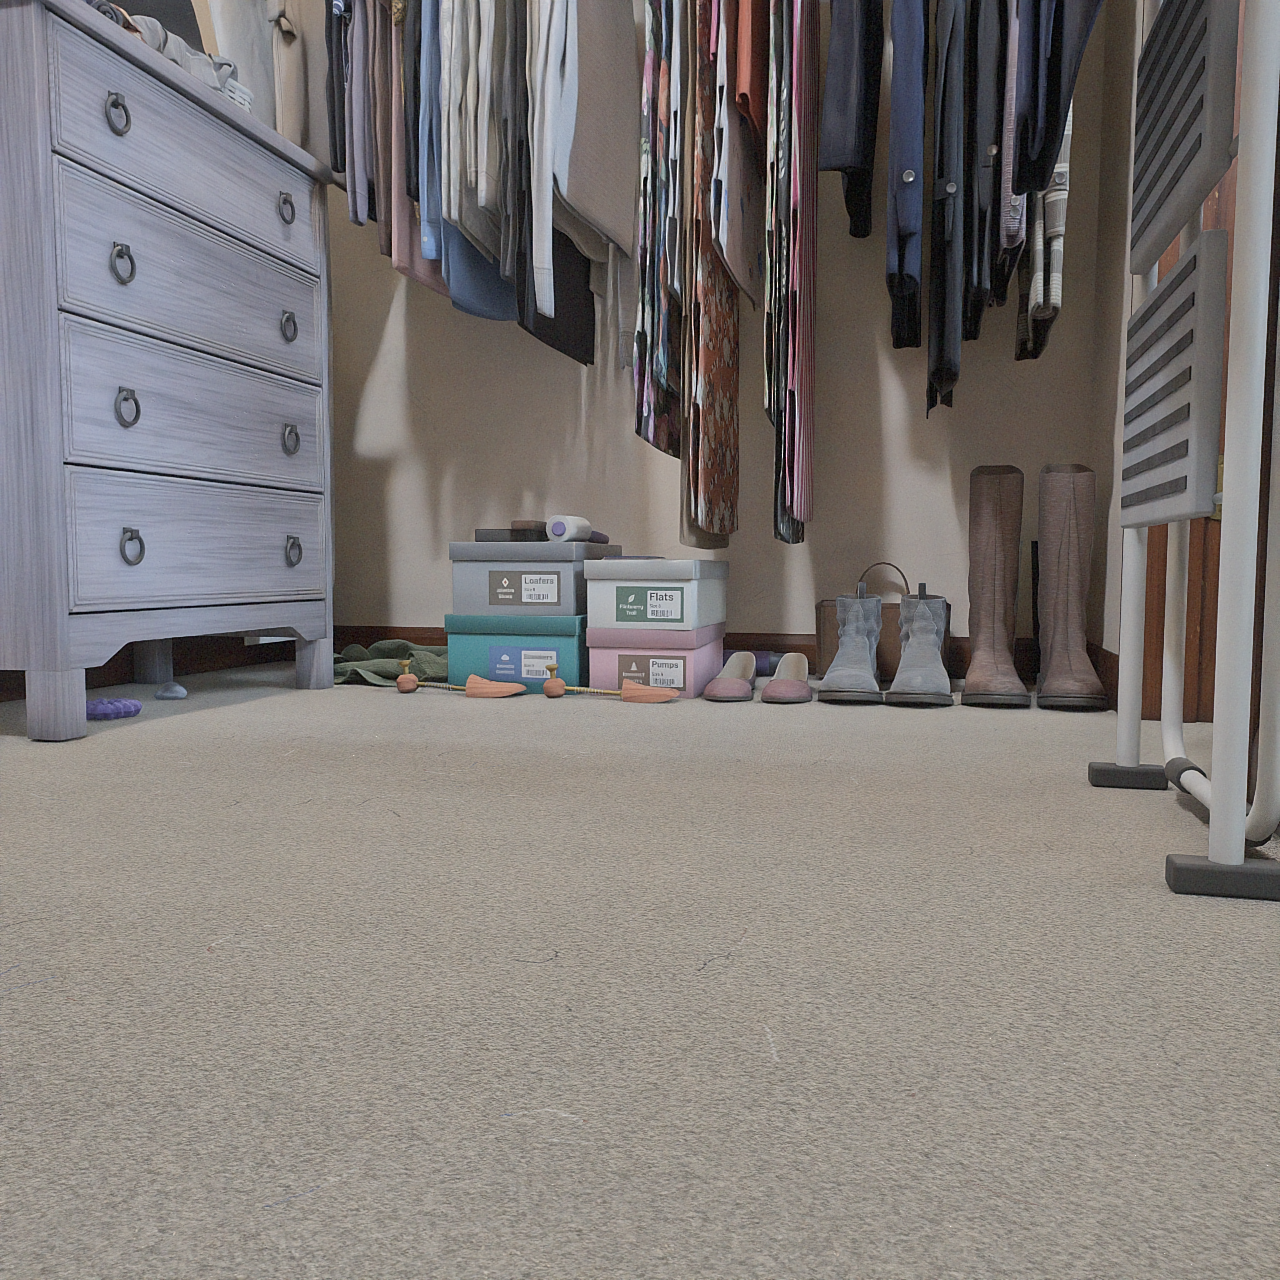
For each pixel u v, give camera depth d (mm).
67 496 1388
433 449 2463
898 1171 416
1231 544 750
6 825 958
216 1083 484
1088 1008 569
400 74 1895
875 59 1863
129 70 1484
